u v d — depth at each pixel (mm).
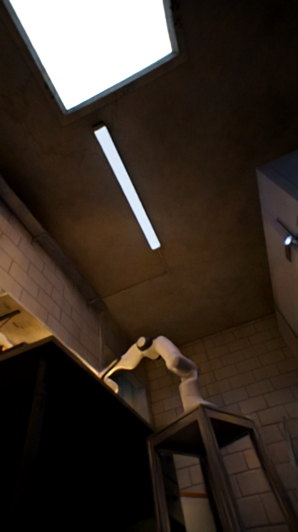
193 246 2985
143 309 3517
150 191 2516
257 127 2301
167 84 2024
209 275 3297
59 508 1473
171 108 2122
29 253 2245
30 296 2026
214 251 3071
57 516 1458
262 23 1930
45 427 1346
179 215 2717
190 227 2824
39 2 1929
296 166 2006
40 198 2419
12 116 2020
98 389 1202
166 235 2845
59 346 988
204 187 2567
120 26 2029
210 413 1267
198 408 1268
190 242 2945
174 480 1654
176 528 1503
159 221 2727
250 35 1947
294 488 2757
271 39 1982
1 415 1213
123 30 2043
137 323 3675
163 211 2663
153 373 4006
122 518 1343
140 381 3644
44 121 2062
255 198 2719
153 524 1393
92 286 3147
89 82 2179
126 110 2088
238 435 1447
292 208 1855
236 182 2582
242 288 3522
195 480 3018
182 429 1294
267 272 3399
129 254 2933
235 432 1465
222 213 2773
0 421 1242
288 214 1950
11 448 1372
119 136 2193
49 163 2248
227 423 1321
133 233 2773
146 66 2127
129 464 1462
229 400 3392
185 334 3977
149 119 2147
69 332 2367
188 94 2081
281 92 2174
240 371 3571
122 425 1461
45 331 1653
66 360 1038
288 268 2125
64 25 1991
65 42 2032
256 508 2757
